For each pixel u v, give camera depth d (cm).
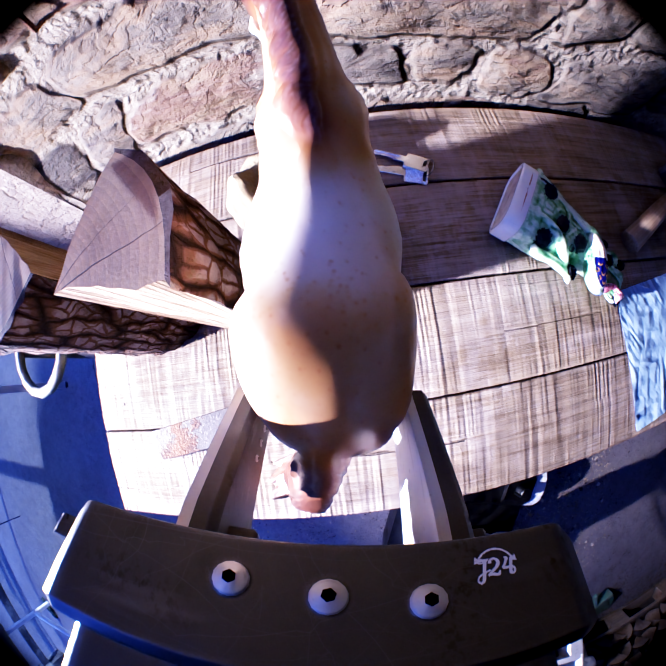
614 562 93.2
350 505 32.9
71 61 16.6
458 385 32.4
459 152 33.6
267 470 34.1
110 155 34.6
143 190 11.3
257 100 34.1
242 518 7.4
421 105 37.7
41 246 17.6
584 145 31.7
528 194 26.9
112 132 30.6
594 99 29.5
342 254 7.1
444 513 5.9
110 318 21.3
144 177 11.3
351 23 22.0
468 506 90.0
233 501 6.8
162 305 17.0
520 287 32.2
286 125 7.1
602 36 16.8
